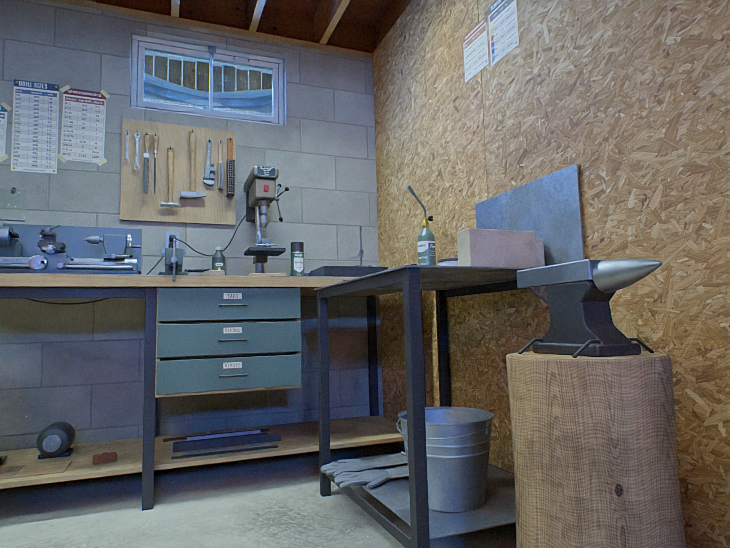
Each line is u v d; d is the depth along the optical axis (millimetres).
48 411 2294
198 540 1574
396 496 1562
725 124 1134
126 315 2451
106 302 2426
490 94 1961
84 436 2335
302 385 2727
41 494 2059
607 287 1061
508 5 1863
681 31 1234
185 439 2319
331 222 2886
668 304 1256
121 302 2449
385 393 2849
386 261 2861
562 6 1609
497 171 1913
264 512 1796
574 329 1116
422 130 2479
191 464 1945
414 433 1244
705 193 1174
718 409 1140
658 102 1290
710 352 1158
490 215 1930
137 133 2517
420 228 2485
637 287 1339
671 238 1251
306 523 1687
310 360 2757
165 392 1894
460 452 1414
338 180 2928
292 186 2824
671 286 1250
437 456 1419
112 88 2536
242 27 2925
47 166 2394
